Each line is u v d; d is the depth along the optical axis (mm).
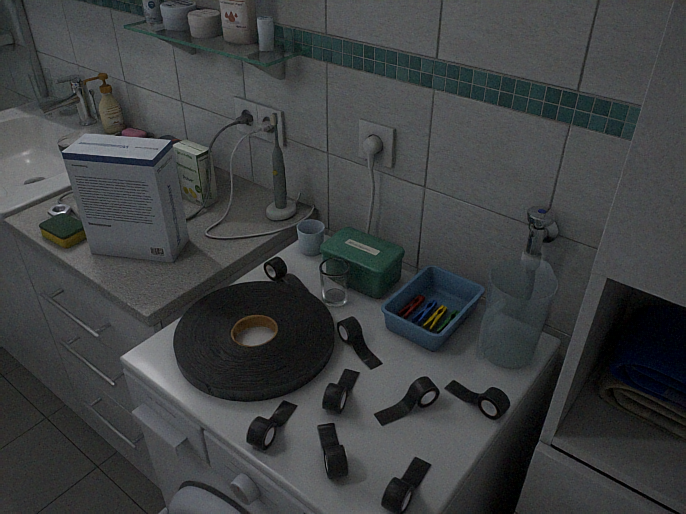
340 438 899
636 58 838
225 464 944
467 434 904
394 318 1051
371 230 1346
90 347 1452
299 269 1246
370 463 863
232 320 1079
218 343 1030
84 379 1622
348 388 976
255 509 965
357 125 1227
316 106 1275
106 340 1350
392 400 959
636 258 629
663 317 900
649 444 842
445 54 1025
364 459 869
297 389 978
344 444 890
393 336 1081
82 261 1253
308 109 1294
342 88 1206
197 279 1202
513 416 967
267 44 1176
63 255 1271
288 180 1448
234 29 1209
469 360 1031
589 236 1013
